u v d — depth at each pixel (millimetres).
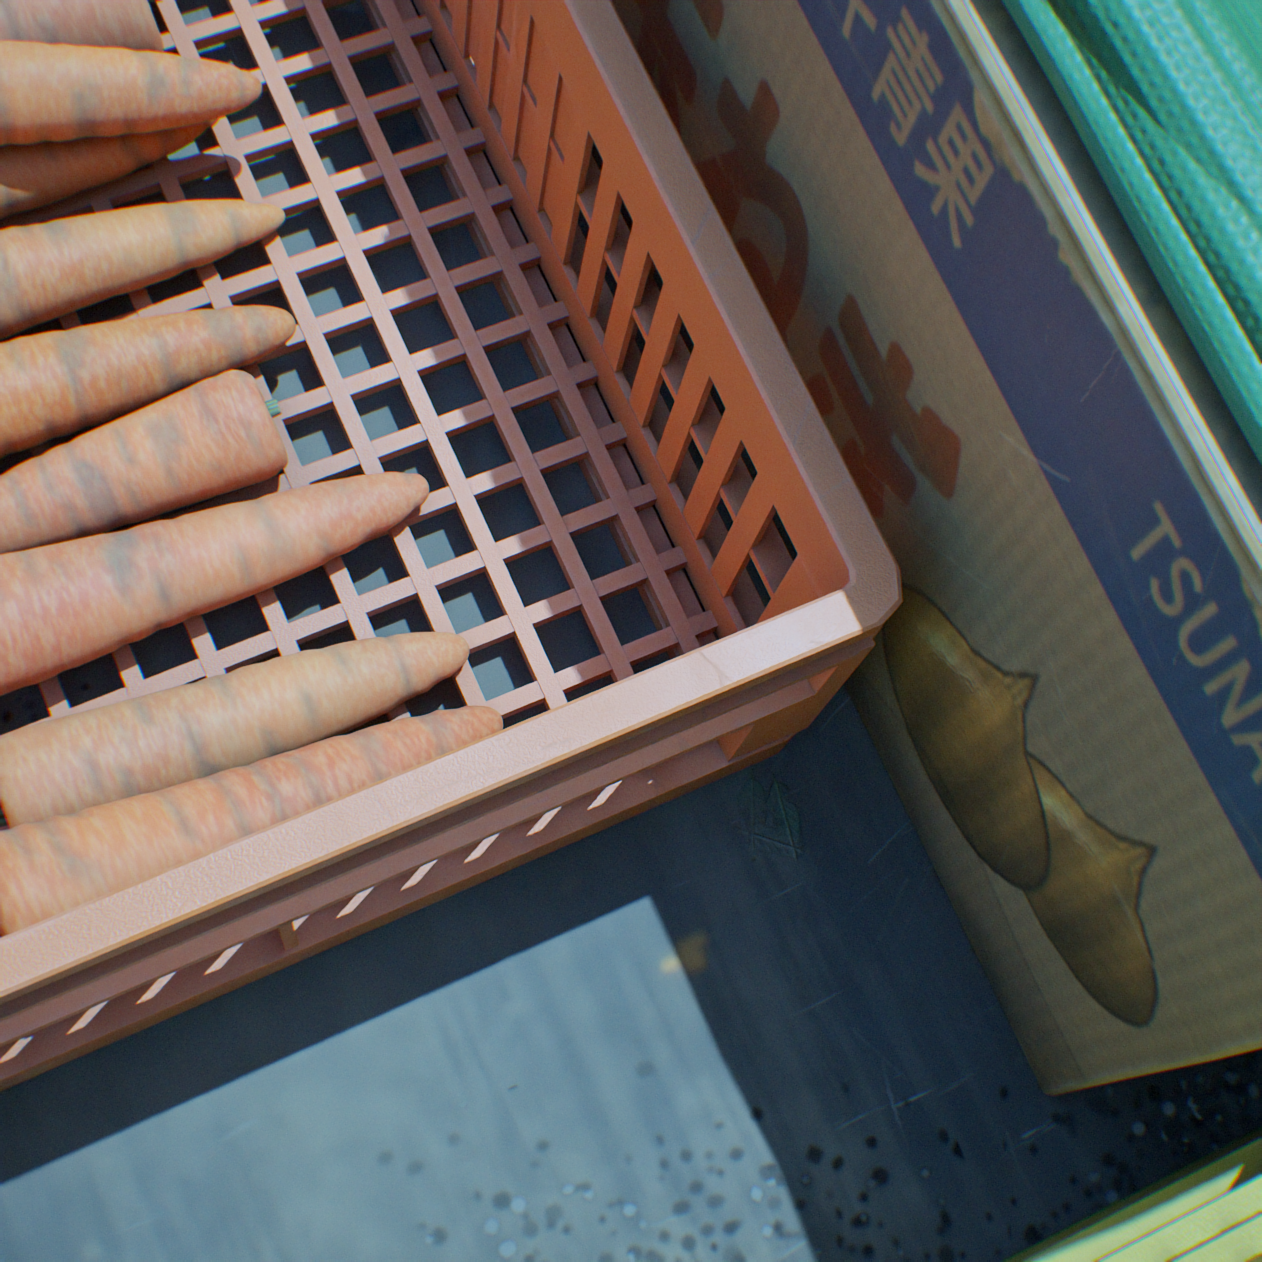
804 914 639
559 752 490
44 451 637
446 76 700
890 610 514
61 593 587
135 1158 590
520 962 623
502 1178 602
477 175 696
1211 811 454
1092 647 477
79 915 463
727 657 504
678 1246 602
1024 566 496
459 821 510
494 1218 598
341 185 681
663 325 586
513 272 679
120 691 617
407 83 704
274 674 595
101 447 610
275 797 568
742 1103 618
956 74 439
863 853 648
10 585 583
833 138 510
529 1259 595
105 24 640
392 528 644
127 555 598
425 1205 596
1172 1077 638
